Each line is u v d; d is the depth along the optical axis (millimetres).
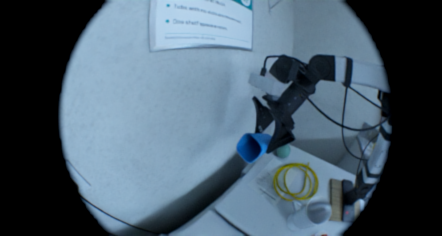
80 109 81
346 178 276
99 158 121
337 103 620
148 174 223
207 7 173
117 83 126
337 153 700
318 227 158
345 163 561
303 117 880
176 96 224
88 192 86
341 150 665
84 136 92
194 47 202
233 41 270
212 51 245
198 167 368
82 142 89
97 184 112
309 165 391
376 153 108
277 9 378
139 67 146
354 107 511
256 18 303
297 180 340
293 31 645
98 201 105
